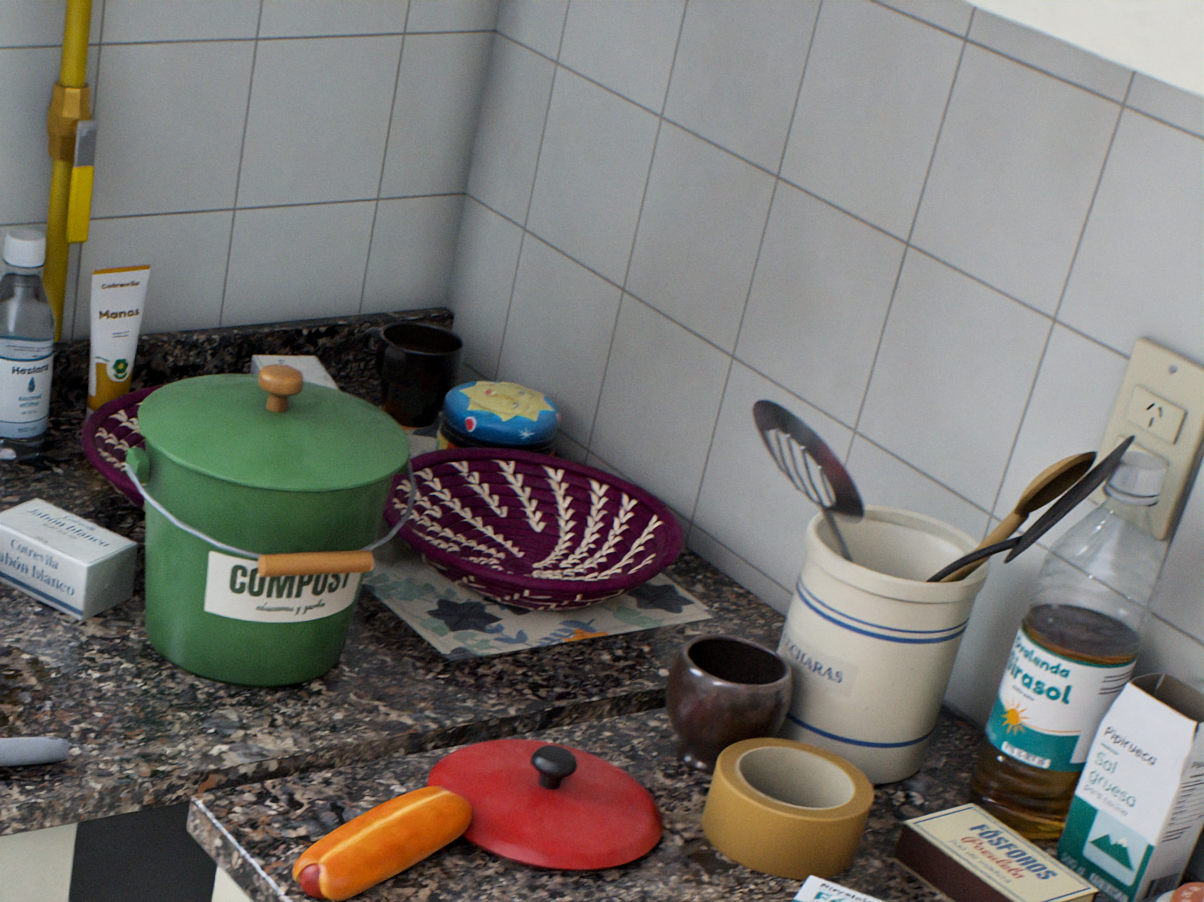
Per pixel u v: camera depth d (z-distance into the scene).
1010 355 1.752
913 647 1.684
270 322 2.275
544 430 2.105
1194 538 1.639
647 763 1.739
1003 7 1.317
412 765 1.703
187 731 1.750
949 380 1.807
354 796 1.661
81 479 2.086
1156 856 1.617
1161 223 1.621
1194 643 1.654
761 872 1.632
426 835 1.580
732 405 2.021
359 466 1.728
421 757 1.714
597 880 1.604
